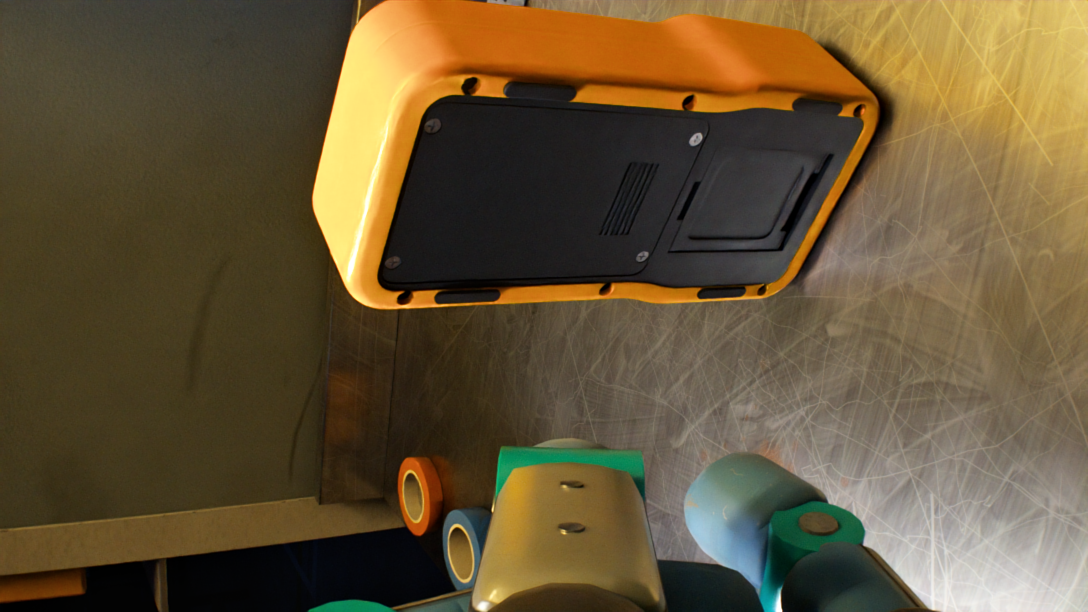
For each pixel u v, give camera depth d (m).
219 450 0.832
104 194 0.714
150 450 0.800
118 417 0.777
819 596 0.129
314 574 4.038
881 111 0.411
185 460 0.819
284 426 0.855
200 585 6.192
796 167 0.407
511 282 0.382
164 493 0.819
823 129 0.396
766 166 0.399
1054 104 0.339
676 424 0.542
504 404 0.704
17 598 0.790
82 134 0.691
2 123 0.659
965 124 0.374
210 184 0.753
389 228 0.339
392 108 0.309
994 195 0.365
